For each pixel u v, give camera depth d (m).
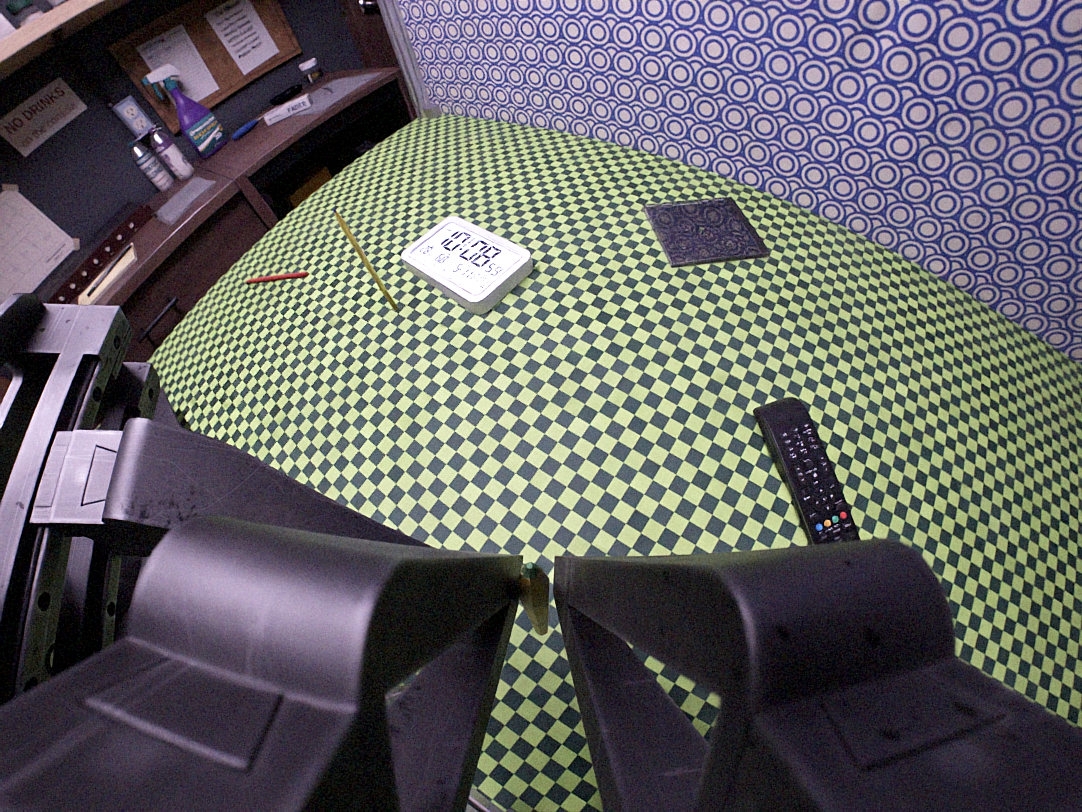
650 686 0.053
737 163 0.510
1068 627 0.205
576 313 0.445
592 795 0.233
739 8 0.326
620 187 0.548
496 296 0.454
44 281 0.628
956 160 0.299
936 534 0.279
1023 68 0.193
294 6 0.788
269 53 0.819
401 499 0.370
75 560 0.055
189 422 0.454
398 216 0.583
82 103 0.526
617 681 0.054
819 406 0.358
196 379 0.490
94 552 0.058
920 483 0.304
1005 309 0.366
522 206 0.549
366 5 0.838
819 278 0.432
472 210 0.561
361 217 0.601
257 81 0.851
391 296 0.497
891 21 0.243
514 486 0.364
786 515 0.317
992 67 0.211
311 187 0.887
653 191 0.536
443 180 0.616
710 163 0.539
